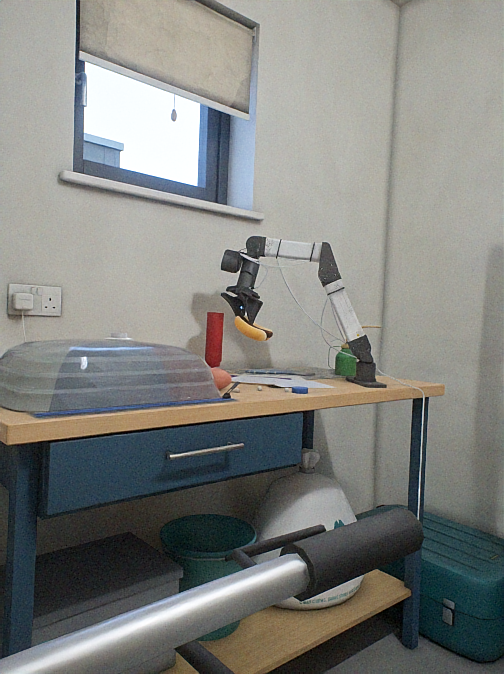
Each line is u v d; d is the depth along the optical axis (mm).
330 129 2314
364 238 2504
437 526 2210
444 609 1819
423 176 2464
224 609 268
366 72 2448
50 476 956
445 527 2204
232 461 1226
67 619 1183
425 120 2462
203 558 1455
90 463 1003
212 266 1945
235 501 2074
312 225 2273
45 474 966
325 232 2328
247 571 290
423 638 1899
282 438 1327
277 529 1697
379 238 2578
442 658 1794
